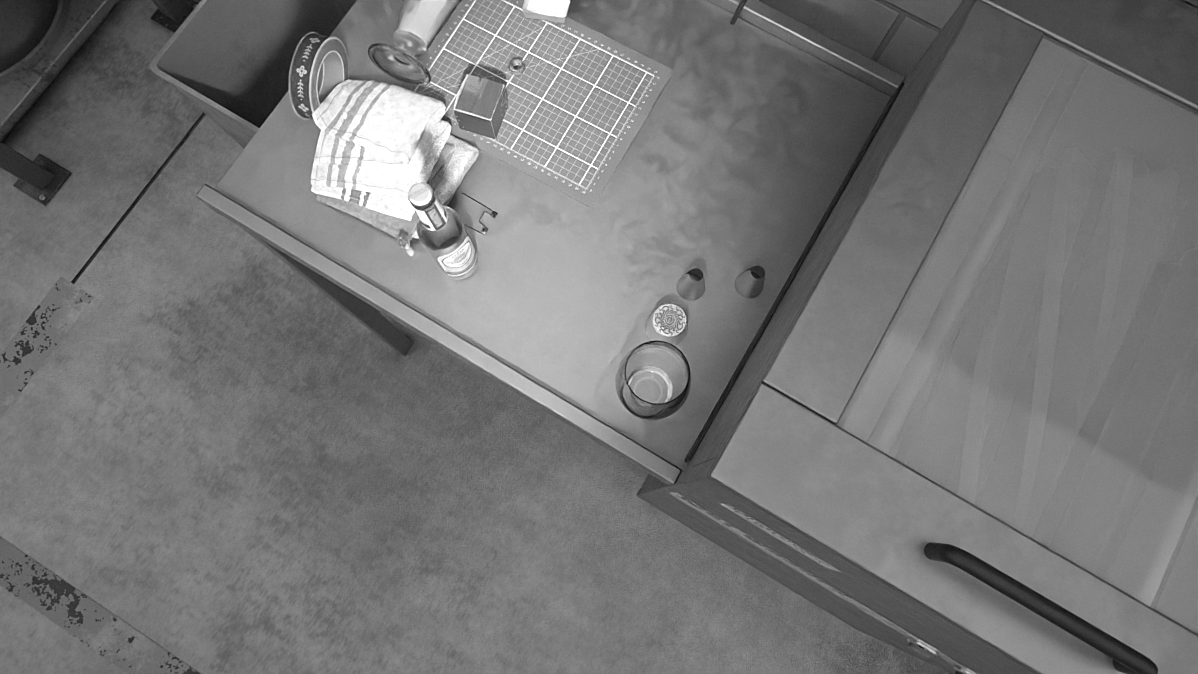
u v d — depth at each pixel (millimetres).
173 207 1877
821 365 637
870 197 669
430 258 952
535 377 921
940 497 615
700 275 931
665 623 1677
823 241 807
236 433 1760
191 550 1704
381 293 920
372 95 947
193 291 1832
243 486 1735
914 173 674
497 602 1684
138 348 1801
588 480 1742
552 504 1730
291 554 1704
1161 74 696
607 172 976
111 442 1754
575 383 920
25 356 1795
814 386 633
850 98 1002
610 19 1025
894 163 676
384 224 949
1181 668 588
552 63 1008
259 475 1740
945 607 597
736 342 932
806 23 1207
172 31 1980
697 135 990
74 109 1931
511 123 989
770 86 1005
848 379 635
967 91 692
